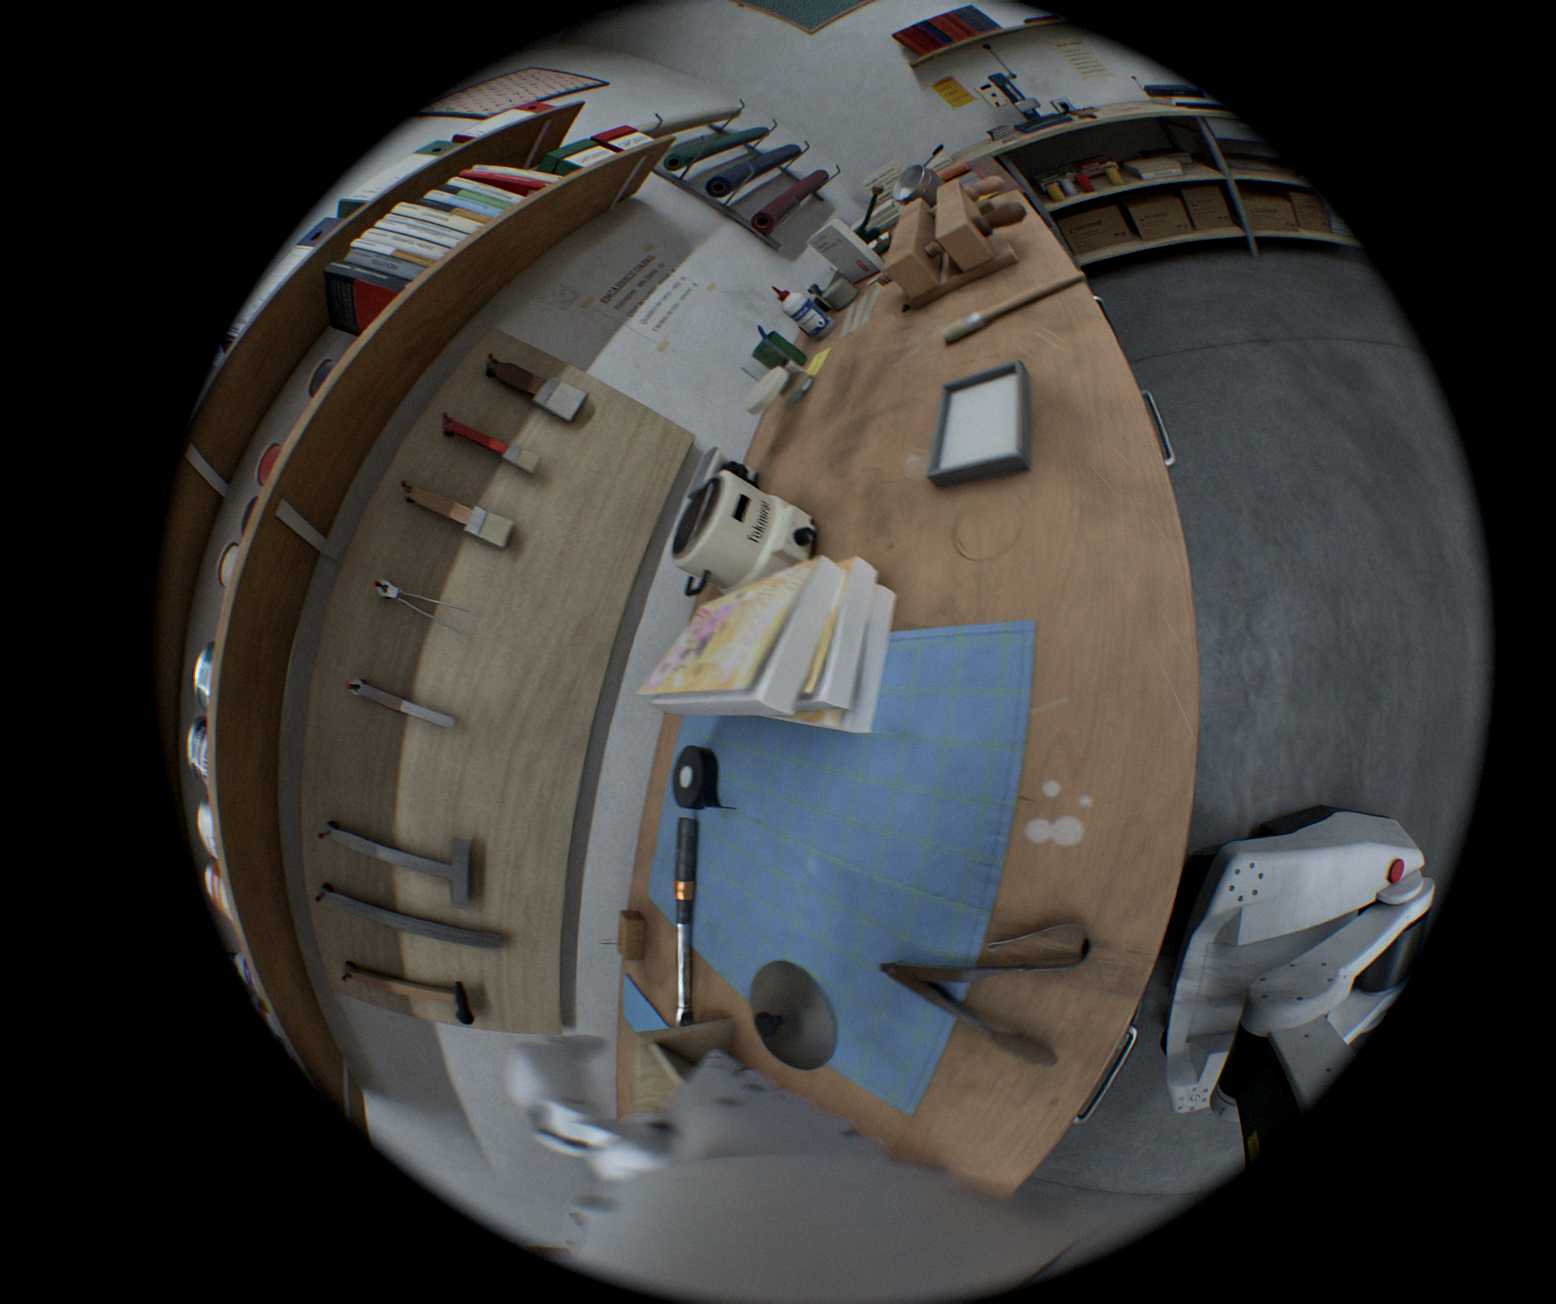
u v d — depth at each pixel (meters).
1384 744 0.263
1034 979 0.181
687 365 0.726
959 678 0.304
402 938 0.280
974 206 0.459
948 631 0.325
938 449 0.375
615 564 0.613
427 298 0.224
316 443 0.166
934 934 0.242
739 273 0.812
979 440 0.347
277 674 0.191
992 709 0.276
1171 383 0.921
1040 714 0.250
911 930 0.255
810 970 0.298
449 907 0.361
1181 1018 0.313
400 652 0.368
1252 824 0.534
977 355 0.399
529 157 0.266
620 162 0.343
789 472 0.627
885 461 0.458
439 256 0.197
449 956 0.332
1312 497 0.519
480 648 0.459
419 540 0.386
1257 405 0.655
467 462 0.430
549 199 0.286
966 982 0.200
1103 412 0.265
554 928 0.477
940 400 0.385
